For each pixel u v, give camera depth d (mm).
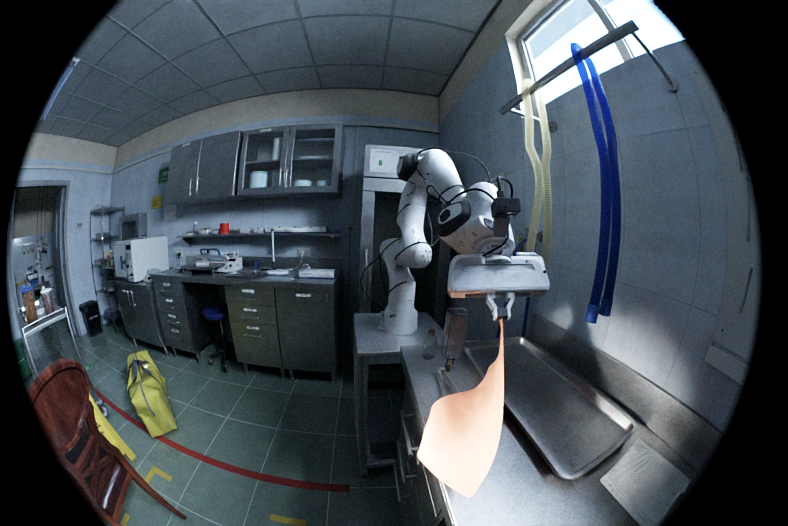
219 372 1628
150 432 674
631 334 343
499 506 190
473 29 885
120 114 908
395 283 906
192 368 1559
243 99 1723
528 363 594
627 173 341
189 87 1187
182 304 1501
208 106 1652
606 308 306
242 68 1219
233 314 1558
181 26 444
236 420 1159
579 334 541
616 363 364
